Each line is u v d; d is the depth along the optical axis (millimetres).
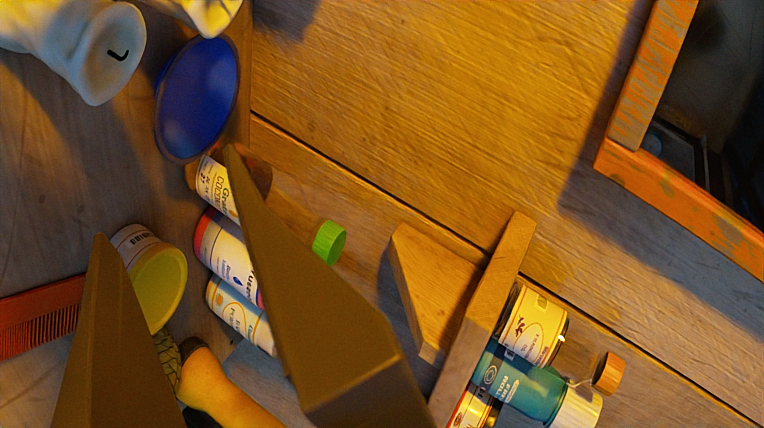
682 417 435
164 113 397
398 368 91
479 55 386
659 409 447
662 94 298
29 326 339
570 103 365
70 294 375
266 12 473
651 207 366
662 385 433
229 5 283
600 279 421
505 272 377
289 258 109
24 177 297
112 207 398
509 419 568
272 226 116
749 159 280
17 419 356
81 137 337
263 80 518
